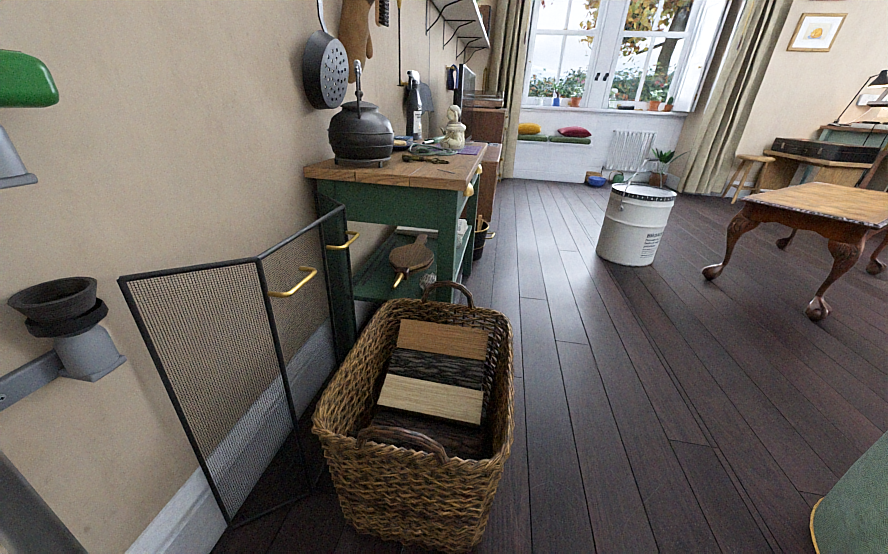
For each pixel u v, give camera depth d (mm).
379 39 1215
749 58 2999
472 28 2425
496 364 879
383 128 806
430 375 812
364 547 666
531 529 707
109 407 459
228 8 572
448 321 906
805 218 1462
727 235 1701
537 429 926
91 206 412
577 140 3798
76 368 376
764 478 829
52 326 343
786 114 3280
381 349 879
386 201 842
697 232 2525
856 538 588
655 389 1079
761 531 723
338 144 800
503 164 3772
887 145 2395
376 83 1234
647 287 1701
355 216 875
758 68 3135
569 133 3804
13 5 330
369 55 1013
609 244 1950
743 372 1168
